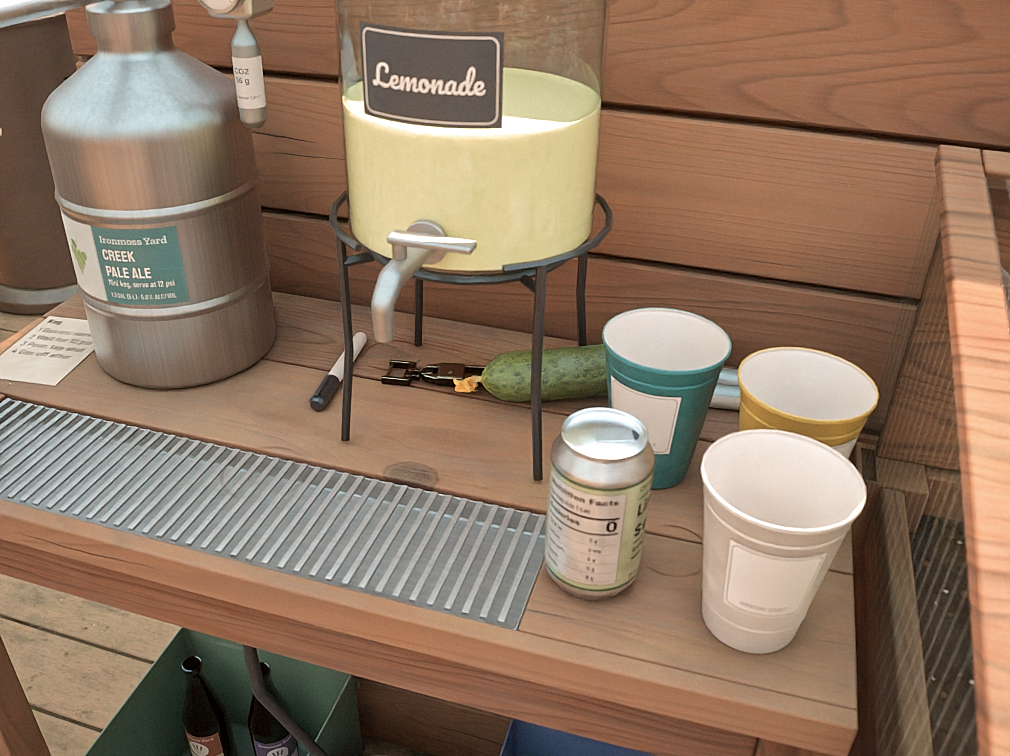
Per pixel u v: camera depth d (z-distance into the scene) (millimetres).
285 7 824
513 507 694
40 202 2459
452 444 754
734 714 544
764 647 563
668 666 561
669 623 590
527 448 751
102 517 667
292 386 825
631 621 591
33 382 819
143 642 1573
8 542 719
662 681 550
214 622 688
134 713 1159
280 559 667
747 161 774
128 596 705
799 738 538
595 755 1135
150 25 701
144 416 779
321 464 731
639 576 627
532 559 673
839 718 527
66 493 690
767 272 819
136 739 1173
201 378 812
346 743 1206
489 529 701
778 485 582
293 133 889
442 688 646
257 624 673
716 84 748
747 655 568
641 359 724
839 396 653
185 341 788
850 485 537
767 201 786
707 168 787
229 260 780
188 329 784
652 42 746
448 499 694
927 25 679
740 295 839
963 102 699
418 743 1355
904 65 698
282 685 1261
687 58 745
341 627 612
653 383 641
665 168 798
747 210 795
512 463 734
